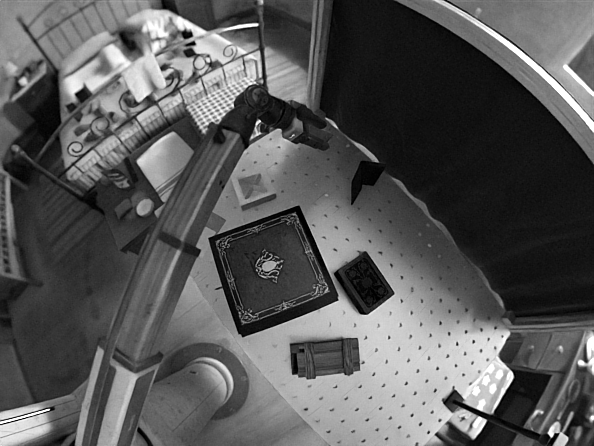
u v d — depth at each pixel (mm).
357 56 607
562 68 800
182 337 1258
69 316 1250
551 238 393
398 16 419
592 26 460
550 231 384
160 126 1231
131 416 296
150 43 1392
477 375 556
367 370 592
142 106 1193
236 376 1144
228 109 1026
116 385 284
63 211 1561
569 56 709
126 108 1197
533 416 484
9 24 864
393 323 643
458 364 578
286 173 838
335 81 751
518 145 373
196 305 1335
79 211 1560
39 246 1440
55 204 1587
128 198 974
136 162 1061
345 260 718
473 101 422
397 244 735
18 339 1118
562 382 486
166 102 1194
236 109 443
